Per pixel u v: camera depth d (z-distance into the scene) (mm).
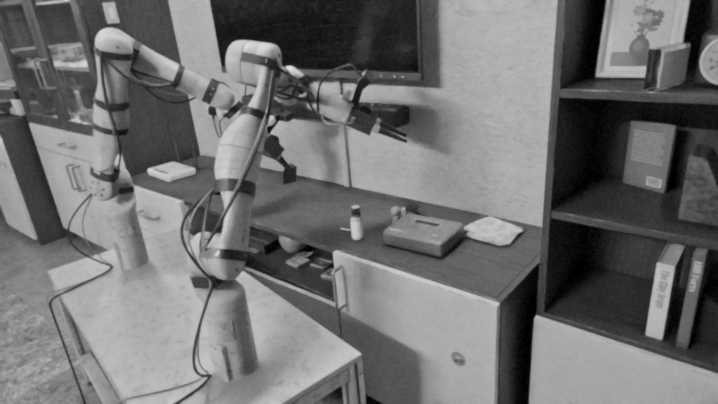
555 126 1067
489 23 1389
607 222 1067
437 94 1568
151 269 1635
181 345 1248
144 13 2214
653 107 1201
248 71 1063
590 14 1095
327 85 1848
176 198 1969
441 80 1542
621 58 1077
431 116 1609
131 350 1245
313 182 2018
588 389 1212
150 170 2249
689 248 1256
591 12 1097
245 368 1118
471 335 1215
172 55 2347
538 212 1487
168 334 1295
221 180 1026
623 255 1364
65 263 2790
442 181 1667
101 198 1543
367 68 1582
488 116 1484
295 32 1725
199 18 2190
